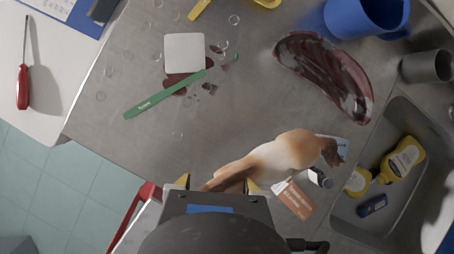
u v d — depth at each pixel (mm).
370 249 583
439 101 562
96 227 1354
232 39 476
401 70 530
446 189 693
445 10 390
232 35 475
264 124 504
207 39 470
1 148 1223
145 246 129
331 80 510
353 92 520
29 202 1281
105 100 457
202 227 124
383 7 438
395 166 726
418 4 406
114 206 1355
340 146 484
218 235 118
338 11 431
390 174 722
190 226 126
